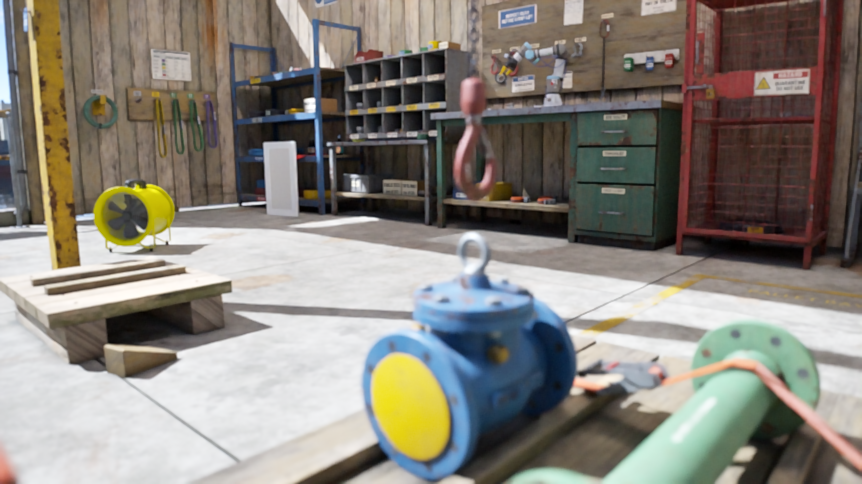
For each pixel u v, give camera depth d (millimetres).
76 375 1607
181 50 6086
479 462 831
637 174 3452
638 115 3401
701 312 2178
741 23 3486
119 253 3624
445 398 783
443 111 5119
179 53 6067
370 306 2330
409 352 820
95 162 5570
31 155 5148
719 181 3701
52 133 2342
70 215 2427
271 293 2558
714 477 641
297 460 893
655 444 648
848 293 2409
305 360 1731
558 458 891
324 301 2414
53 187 2366
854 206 3013
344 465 851
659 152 3364
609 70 4074
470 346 859
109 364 1616
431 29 5176
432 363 792
